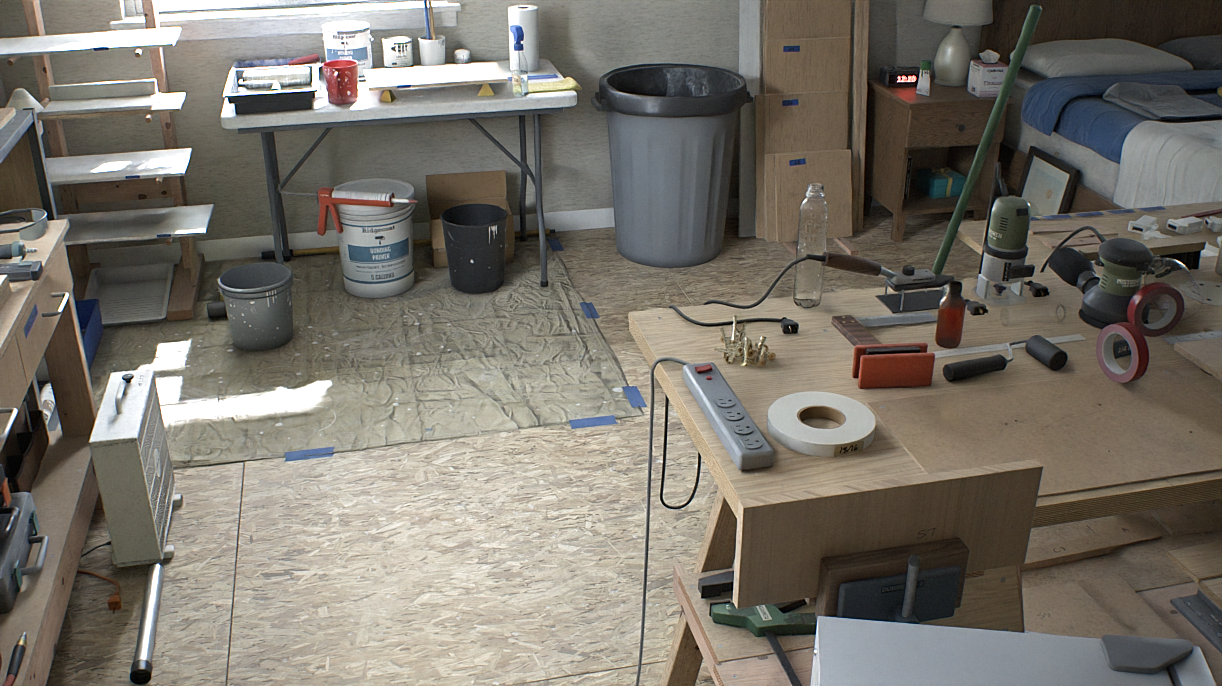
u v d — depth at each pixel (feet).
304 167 15.363
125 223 13.888
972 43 16.711
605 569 9.567
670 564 9.625
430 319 13.862
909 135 15.339
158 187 14.758
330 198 13.777
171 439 11.399
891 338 6.945
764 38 15.486
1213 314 7.242
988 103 15.334
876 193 16.433
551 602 9.189
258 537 9.961
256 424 11.669
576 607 9.134
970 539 5.190
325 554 9.748
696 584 7.710
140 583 9.386
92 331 12.918
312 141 15.242
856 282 14.853
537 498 10.498
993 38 16.477
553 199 16.322
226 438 11.424
